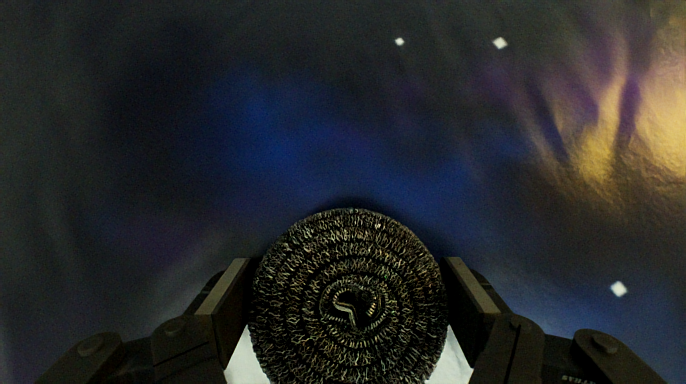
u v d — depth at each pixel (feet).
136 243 0.463
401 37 0.515
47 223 0.470
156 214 0.470
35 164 0.487
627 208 0.462
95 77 0.511
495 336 0.254
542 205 0.464
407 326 0.334
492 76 0.501
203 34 0.521
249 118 0.495
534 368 0.223
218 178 0.479
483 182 0.472
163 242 0.463
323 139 0.487
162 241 0.463
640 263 0.448
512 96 0.495
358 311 0.348
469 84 0.499
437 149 0.482
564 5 0.521
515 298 0.442
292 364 0.331
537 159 0.477
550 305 0.440
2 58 0.519
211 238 0.463
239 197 0.473
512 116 0.489
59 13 0.532
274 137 0.489
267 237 0.462
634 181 0.469
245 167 0.481
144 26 0.526
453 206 0.466
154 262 0.458
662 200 0.463
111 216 0.471
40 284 0.455
